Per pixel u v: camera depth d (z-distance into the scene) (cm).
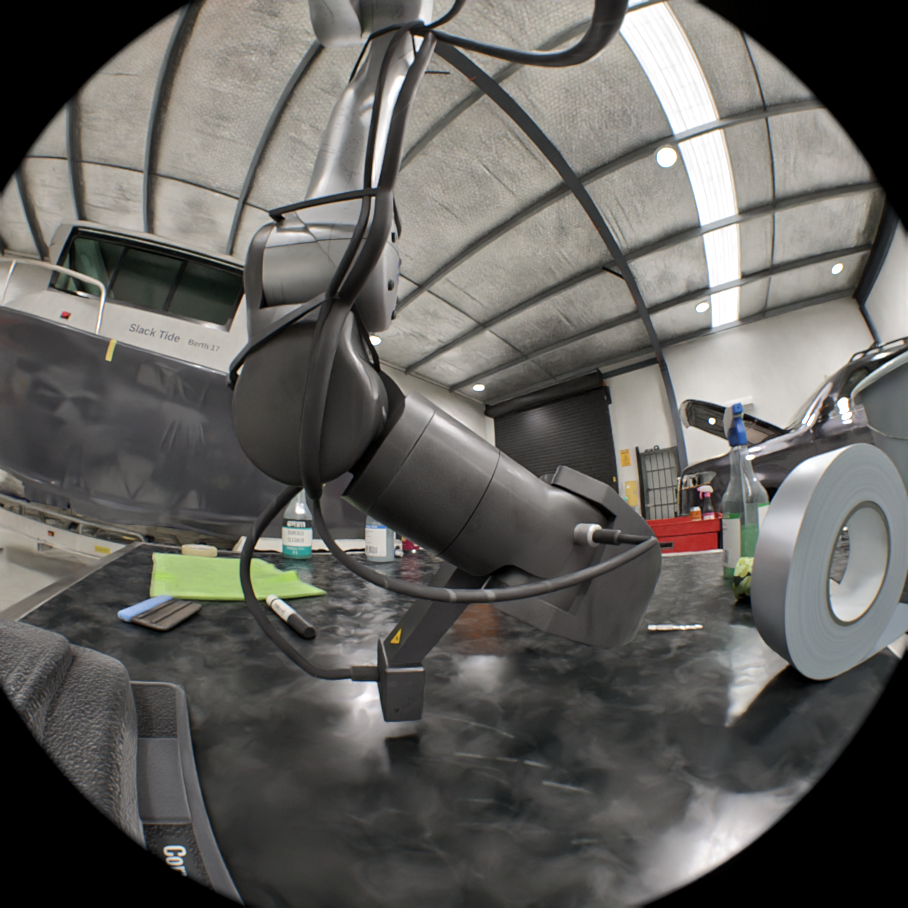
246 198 266.6
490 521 12.0
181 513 139.6
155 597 21.8
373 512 12.4
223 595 31.2
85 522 103.3
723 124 94.4
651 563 14.2
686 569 41.3
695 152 159.3
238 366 10.2
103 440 103.7
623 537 10.4
